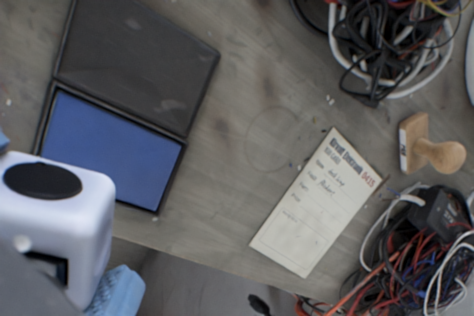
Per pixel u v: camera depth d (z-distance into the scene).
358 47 0.343
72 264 0.113
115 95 0.329
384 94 0.404
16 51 0.290
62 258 0.112
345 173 0.476
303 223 0.489
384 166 0.499
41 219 0.105
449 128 0.512
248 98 0.381
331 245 0.534
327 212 0.497
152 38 0.319
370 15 0.328
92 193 0.117
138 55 0.321
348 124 0.444
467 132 0.530
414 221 0.508
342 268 0.568
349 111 0.436
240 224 0.453
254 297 0.899
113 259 1.450
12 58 0.291
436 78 0.462
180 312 1.261
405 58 0.390
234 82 0.367
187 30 0.329
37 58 0.297
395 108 0.460
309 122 0.422
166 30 0.320
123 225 0.395
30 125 0.318
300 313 0.606
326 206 0.491
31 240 0.107
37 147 0.314
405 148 0.479
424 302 0.576
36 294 0.060
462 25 0.439
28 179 0.110
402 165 0.500
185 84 0.348
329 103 0.419
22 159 0.120
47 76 0.305
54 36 0.295
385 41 0.335
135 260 1.490
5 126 0.311
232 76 0.364
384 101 0.448
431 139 0.509
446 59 0.405
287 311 0.925
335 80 0.409
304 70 0.390
